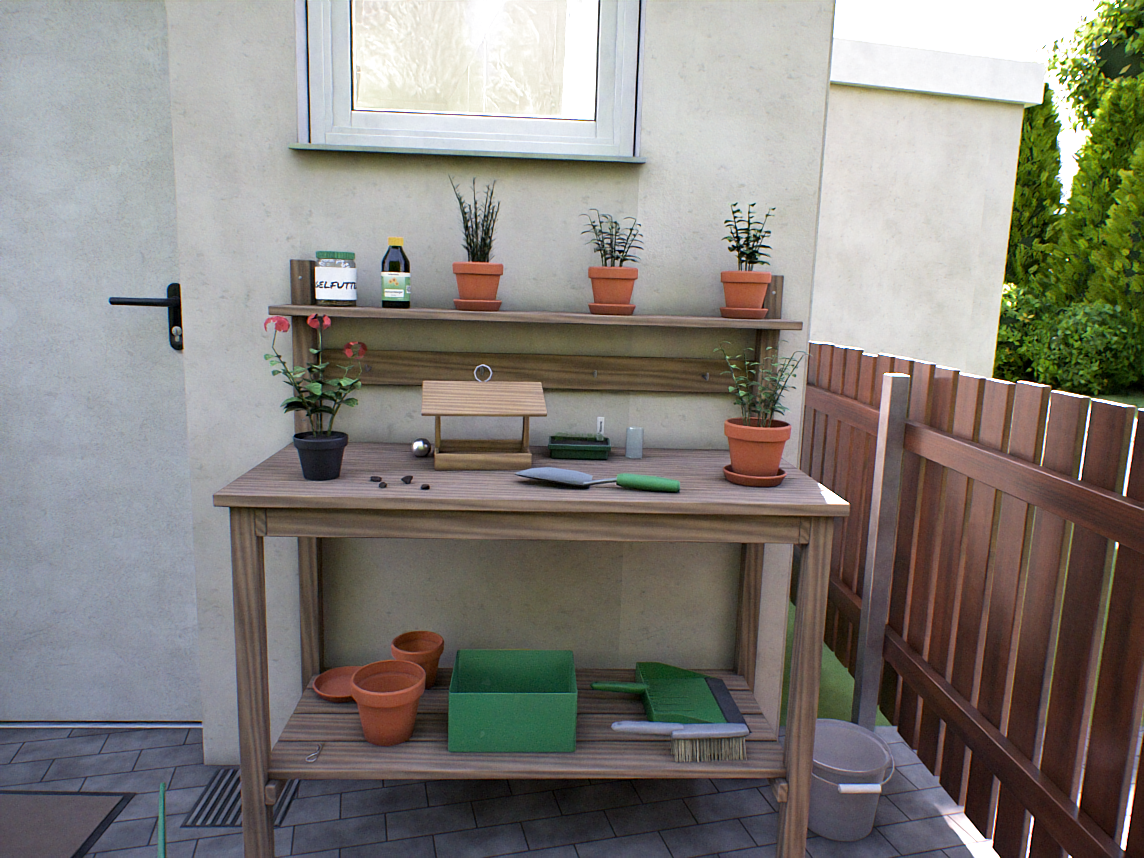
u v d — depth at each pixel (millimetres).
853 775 1785
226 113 1796
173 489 2118
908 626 2143
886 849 1819
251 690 1520
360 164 1829
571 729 1655
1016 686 1668
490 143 1923
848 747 1983
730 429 1612
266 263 1854
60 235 1997
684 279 1910
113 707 2210
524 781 2026
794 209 1896
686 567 2032
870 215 5649
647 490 1547
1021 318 11564
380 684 1746
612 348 1929
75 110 1950
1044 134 13267
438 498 1456
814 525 1523
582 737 1720
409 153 1804
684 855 1779
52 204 1984
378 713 1633
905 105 5575
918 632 2088
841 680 2627
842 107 5456
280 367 1896
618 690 1835
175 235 2011
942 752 1956
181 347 2050
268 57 1781
